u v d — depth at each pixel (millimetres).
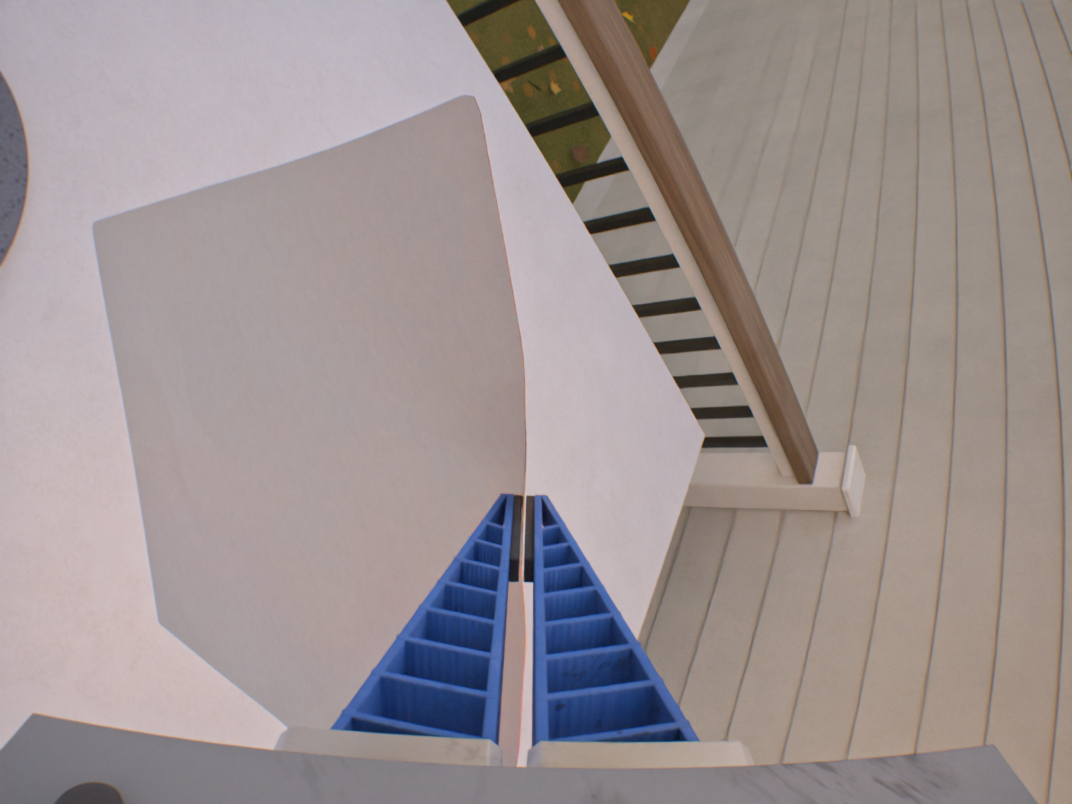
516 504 165
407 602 213
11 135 446
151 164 559
